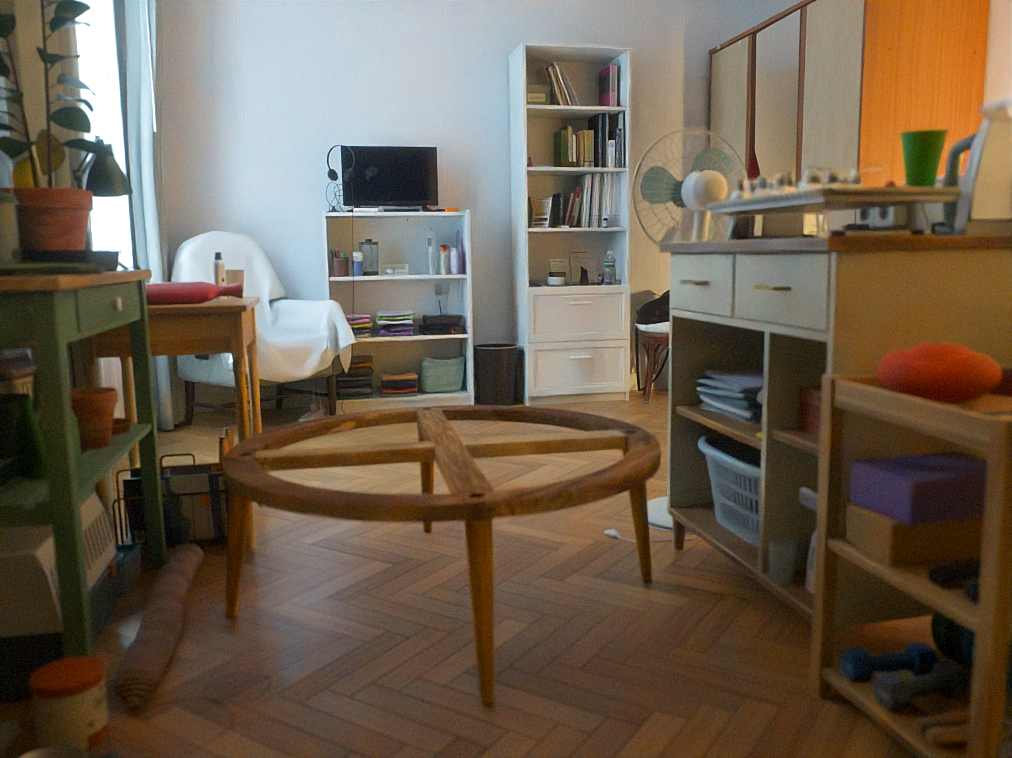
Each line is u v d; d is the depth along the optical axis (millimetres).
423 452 1956
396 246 4676
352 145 4593
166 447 3754
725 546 2067
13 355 2051
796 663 1716
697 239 2498
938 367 1344
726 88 4719
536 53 4543
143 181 3895
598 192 4677
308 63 4486
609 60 4734
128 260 3571
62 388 1493
